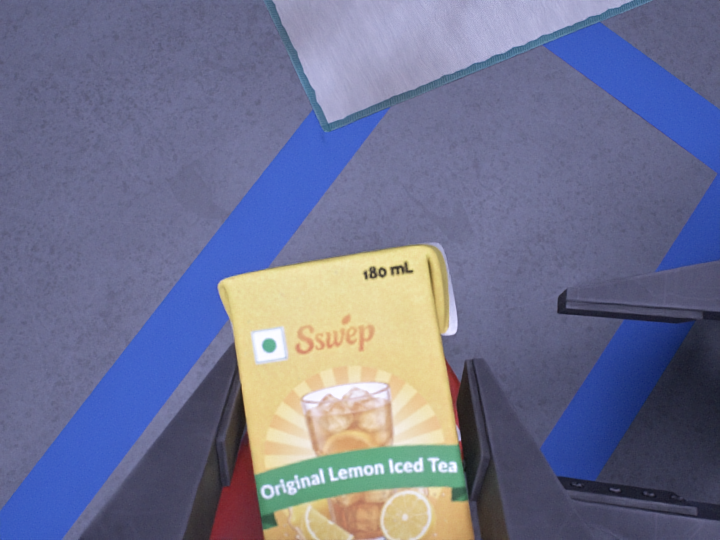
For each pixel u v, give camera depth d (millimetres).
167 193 338
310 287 140
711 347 343
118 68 346
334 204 342
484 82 357
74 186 336
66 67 344
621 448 333
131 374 324
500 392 143
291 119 347
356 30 355
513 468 123
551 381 336
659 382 339
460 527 135
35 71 343
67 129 340
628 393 337
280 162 344
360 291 139
